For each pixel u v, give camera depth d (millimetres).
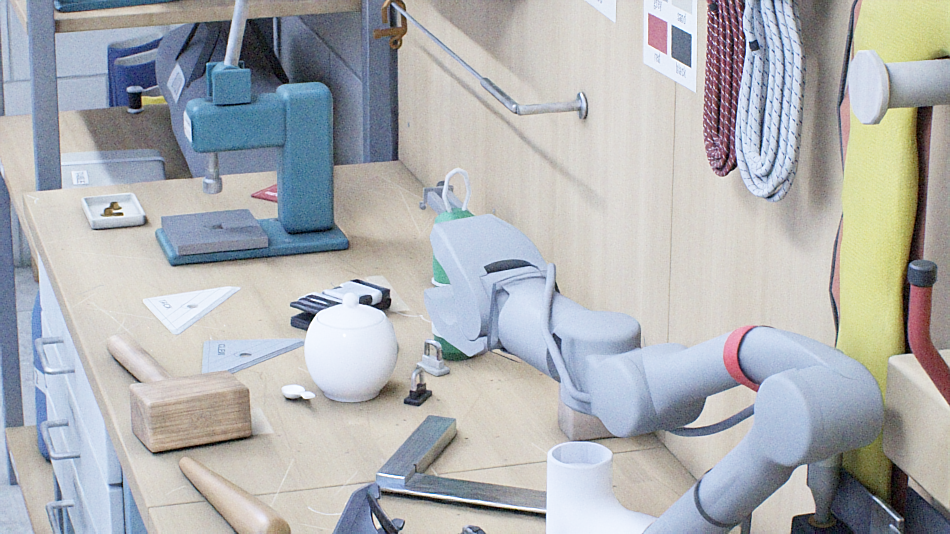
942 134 1913
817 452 1719
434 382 2777
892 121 1747
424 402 2721
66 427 3267
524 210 3017
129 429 2644
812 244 2180
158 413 2562
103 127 4276
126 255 3192
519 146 3013
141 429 2593
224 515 2405
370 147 3669
